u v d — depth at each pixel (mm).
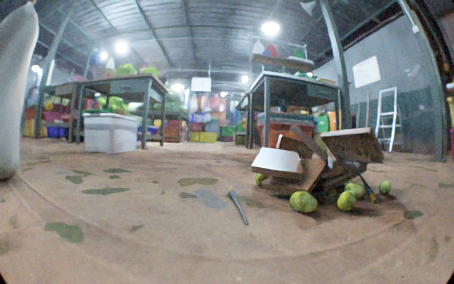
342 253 129
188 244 174
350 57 2970
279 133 1607
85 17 2273
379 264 81
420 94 1184
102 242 132
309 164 419
